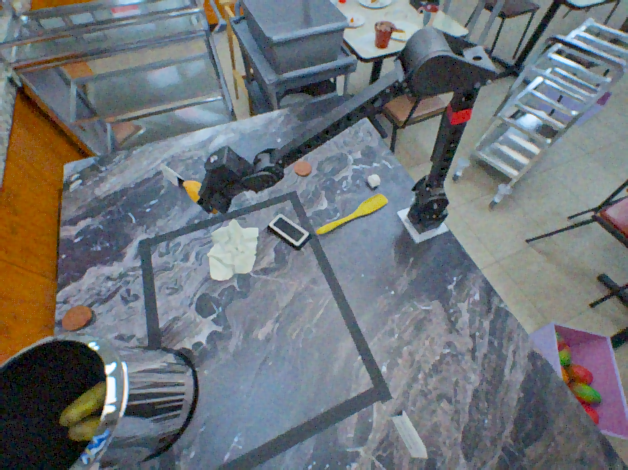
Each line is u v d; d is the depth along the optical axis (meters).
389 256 0.848
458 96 0.492
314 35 1.126
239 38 1.375
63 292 0.781
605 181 2.053
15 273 0.849
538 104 2.500
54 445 0.499
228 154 0.607
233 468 0.593
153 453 0.567
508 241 1.789
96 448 0.374
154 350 0.589
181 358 0.680
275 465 0.597
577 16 3.362
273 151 0.626
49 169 1.189
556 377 0.688
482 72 0.421
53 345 0.462
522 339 0.732
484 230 1.829
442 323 0.750
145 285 0.793
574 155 2.184
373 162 1.043
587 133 2.314
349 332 0.735
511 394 0.668
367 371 0.689
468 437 0.625
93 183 0.977
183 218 0.908
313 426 0.632
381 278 0.812
